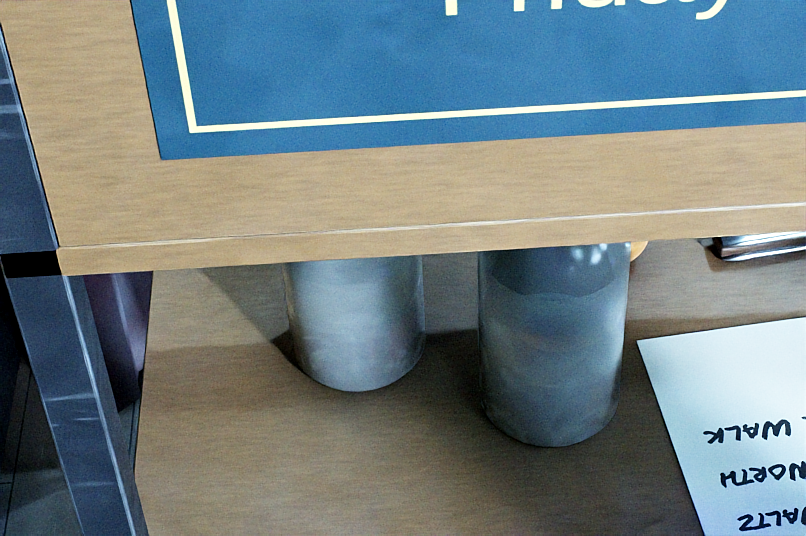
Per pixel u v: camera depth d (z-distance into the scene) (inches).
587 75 27.04
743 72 27.15
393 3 25.84
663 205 29.26
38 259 29.50
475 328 45.73
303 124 27.51
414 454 42.53
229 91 26.94
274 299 46.89
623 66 26.95
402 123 27.59
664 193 29.05
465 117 27.56
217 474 42.32
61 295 30.18
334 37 26.26
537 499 41.31
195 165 28.09
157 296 47.18
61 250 29.37
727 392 43.58
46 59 26.35
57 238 29.17
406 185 28.64
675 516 40.75
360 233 29.41
